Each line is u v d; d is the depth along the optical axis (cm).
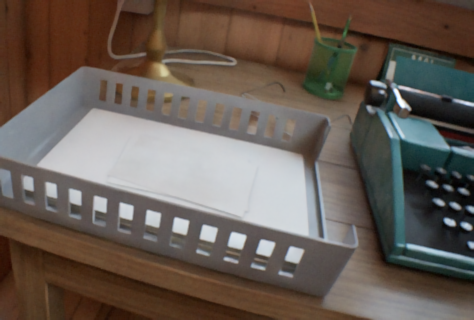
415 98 47.9
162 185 43.1
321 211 41.6
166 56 86.6
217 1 84.3
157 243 35.5
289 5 79.9
